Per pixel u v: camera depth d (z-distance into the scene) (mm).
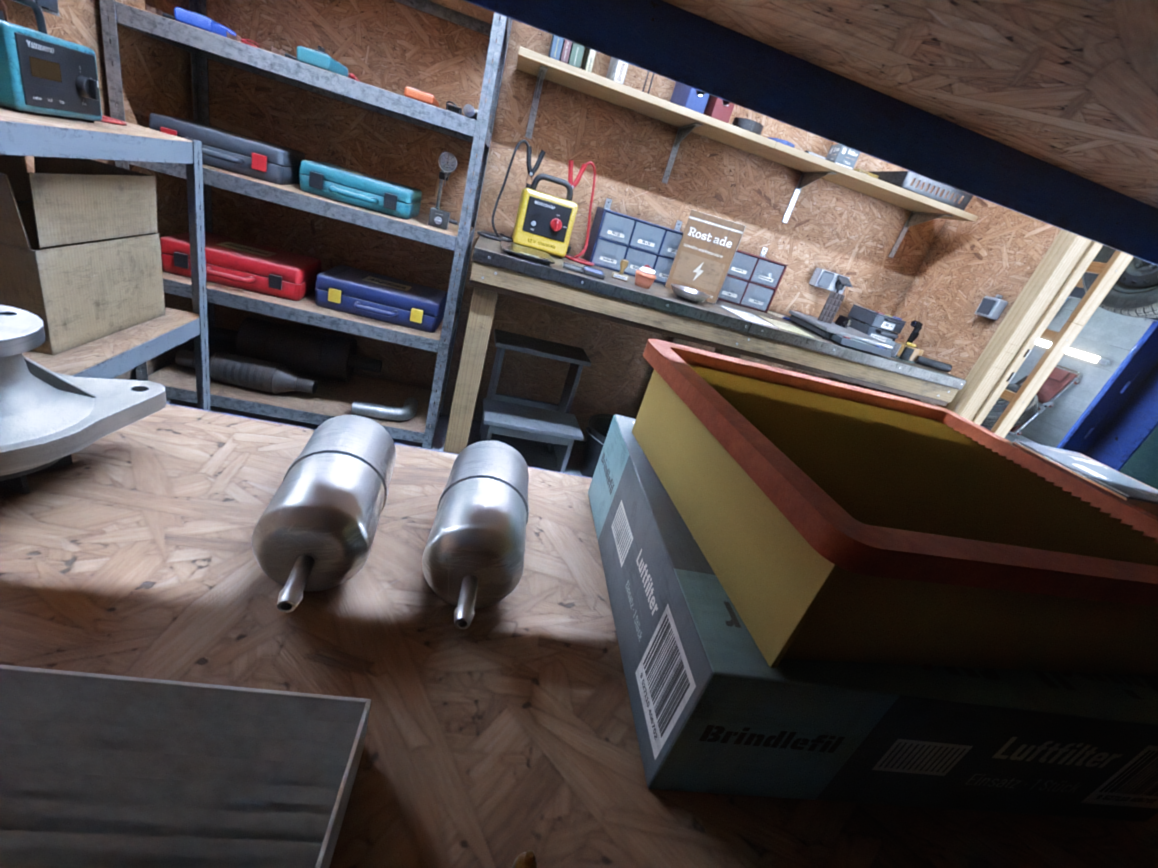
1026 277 1877
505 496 285
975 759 225
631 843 192
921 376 1915
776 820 215
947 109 324
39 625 204
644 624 249
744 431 220
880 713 202
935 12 222
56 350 976
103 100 1375
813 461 237
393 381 2274
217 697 173
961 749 220
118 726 156
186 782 149
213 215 1904
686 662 202
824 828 218
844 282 2233
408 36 1735
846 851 212
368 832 173
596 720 234
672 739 200
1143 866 245
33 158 1206
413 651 240
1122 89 238
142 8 1447
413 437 1935
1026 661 230
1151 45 200
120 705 162
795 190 2120
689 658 200
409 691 222
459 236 1630
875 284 2359
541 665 253
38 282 913
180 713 165
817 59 309
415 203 1726
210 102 1750
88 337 1046
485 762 204
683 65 310
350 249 2015
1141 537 274
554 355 2012
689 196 2082
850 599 184
